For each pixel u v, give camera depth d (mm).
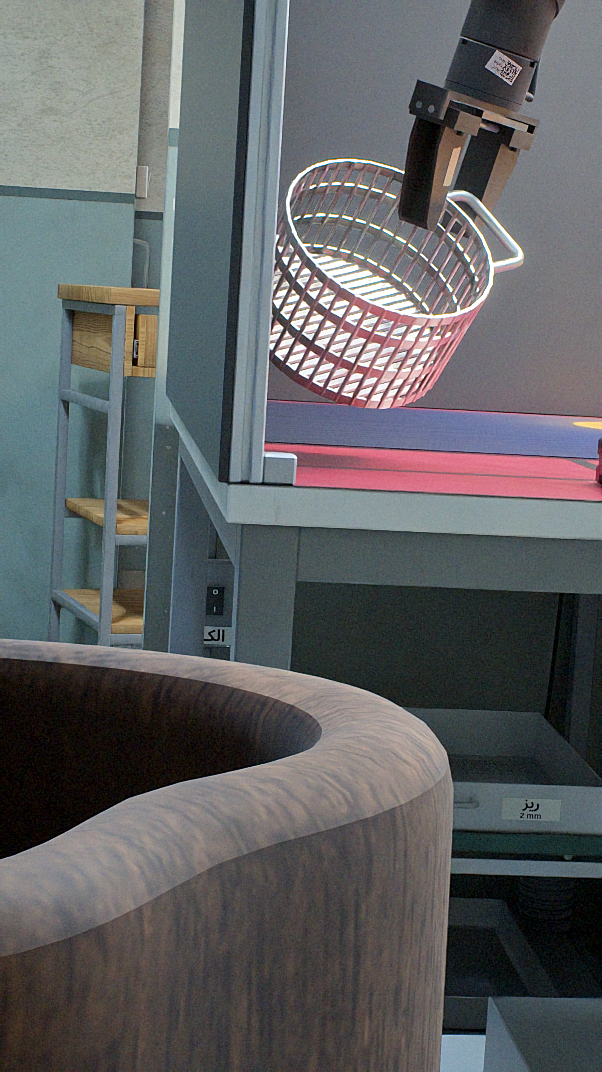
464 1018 2421
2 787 183
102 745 176
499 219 2075
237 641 1207
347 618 2883
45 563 5093
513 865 2386
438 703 2910
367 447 1518
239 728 162
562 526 1208
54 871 91
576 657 2856
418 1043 127
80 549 5096
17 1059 87
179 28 2756
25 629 5111
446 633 2897
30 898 88
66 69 4938
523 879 2834
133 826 99
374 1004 118
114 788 176
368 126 2049
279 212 1351
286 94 2036
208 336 1349
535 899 2818
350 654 2890
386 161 2056
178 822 102
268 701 159
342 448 1494
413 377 1411
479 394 2097
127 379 6292
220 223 1274
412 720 141
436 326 1331
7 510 5068
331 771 117
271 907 107
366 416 1883
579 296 2095
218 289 1264
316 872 111
